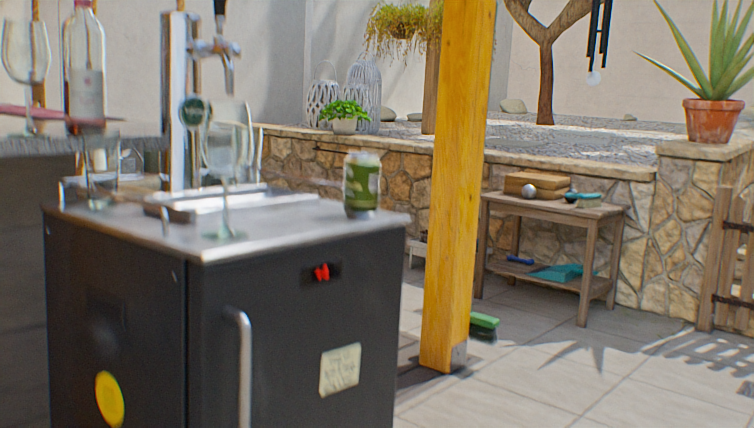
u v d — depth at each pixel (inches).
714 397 98.46
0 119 61.54
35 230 55.01
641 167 142.03
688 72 312.02
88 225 43.15
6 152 45.58
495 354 110.02
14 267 54.16
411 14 211.93
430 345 102.19
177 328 38.29
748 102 298.00
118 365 42.91
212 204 49.99
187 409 39.14
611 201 138.90
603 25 238.01
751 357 115.29
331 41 252.70
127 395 42.61
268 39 233.39
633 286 137.31
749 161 146.80
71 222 44.75
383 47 282.41
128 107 196.47
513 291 146.31
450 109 95.39
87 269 44.06
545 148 192.20
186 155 51.18
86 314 44.81
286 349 42.37
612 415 90.92
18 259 54.31
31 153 46.88
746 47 126.66
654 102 322.90
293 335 42.67
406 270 158.40
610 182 138.00
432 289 100.80
